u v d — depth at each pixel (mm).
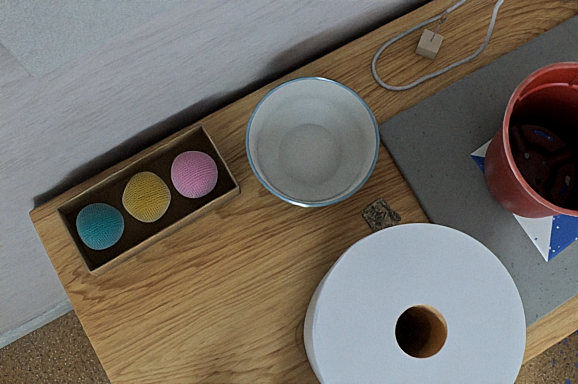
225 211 905
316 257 896
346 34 965
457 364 676
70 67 650
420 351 755
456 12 957
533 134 912
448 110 919
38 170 840
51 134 765
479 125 916
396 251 695
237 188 870
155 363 871
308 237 901
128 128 871
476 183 903
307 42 917
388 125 915
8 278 1215
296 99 895
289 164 909
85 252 885
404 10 994
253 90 984
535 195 738
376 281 689
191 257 894
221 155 877
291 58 943
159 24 666
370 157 856
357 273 690
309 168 909
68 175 910
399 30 951
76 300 883
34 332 1736
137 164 884
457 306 686
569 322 885
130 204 850
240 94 971
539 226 894
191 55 770
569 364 1736
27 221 990
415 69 941
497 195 877
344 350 677
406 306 685
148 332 877
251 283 890
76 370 1721
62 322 1741
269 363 873
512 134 908
